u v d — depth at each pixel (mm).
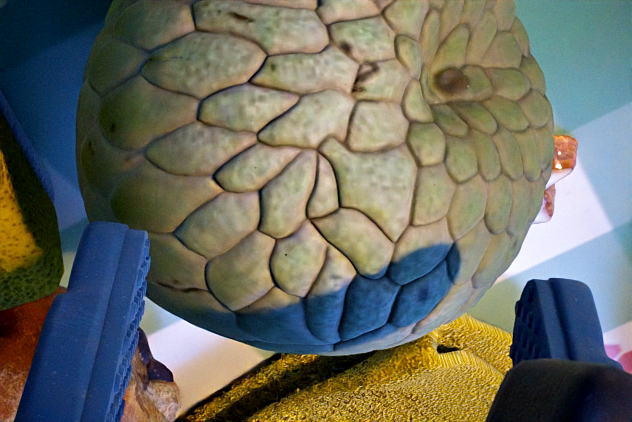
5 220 301
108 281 202
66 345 188
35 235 309
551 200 391
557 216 411
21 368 347
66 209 355
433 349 398
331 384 414
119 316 196
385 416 445
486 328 423
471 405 448
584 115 375
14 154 306
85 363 185
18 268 316
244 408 443
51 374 182
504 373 447
